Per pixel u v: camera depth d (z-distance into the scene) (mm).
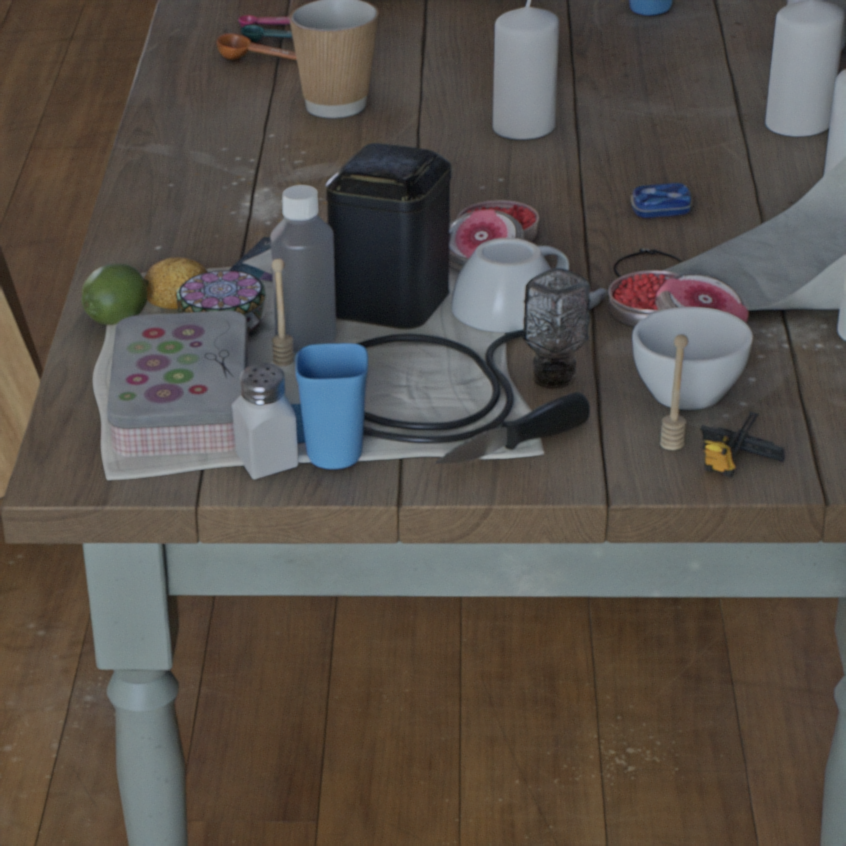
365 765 2914
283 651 3131
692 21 2776
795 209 2334
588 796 2830
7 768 2968
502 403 2074
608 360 2125
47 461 2060
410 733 2960
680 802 2807
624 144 2509
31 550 3393
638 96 2610
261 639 3158
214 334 2140
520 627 3132
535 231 2336
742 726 2918
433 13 2875
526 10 2487
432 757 2916
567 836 2772
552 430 2009
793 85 2455
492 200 2424
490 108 2621
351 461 1998
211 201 2482
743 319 2142
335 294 2220
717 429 1978
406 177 2132
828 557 2015
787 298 2139
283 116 2654
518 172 2475
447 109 2629
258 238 2398
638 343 2022
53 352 2229
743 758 2867
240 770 2926
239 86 2738
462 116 2610
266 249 2374
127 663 2164
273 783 2899
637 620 3123
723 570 2037
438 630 3142
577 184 2438
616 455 1988
